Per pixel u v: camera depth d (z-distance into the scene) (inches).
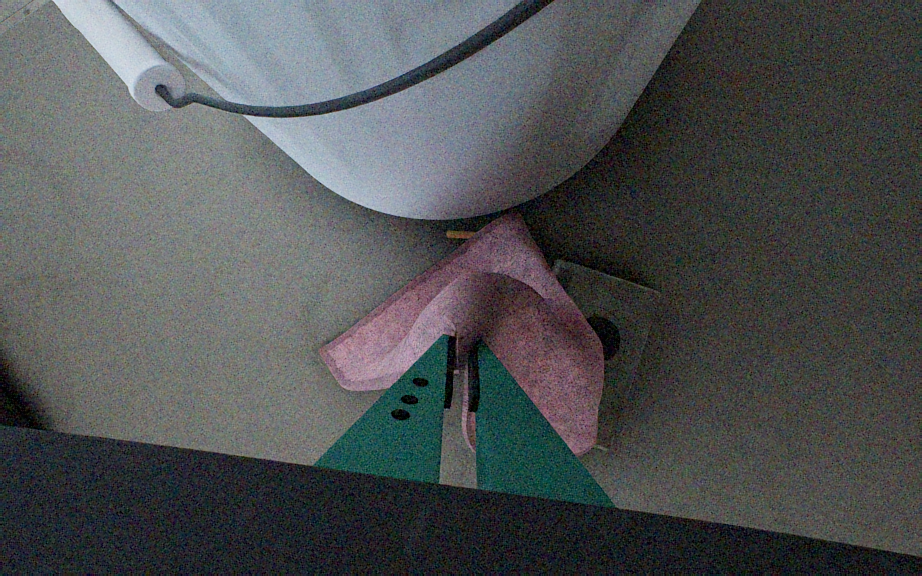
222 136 12.48
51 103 13.12
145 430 11.77
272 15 4.39
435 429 3.49
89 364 12.12
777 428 10.27
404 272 11.54
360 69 5.16
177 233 12.29
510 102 6.25
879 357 10.24
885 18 11.05
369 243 11.72
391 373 6.81
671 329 10.74
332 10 4.24
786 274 10.62
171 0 4.61
